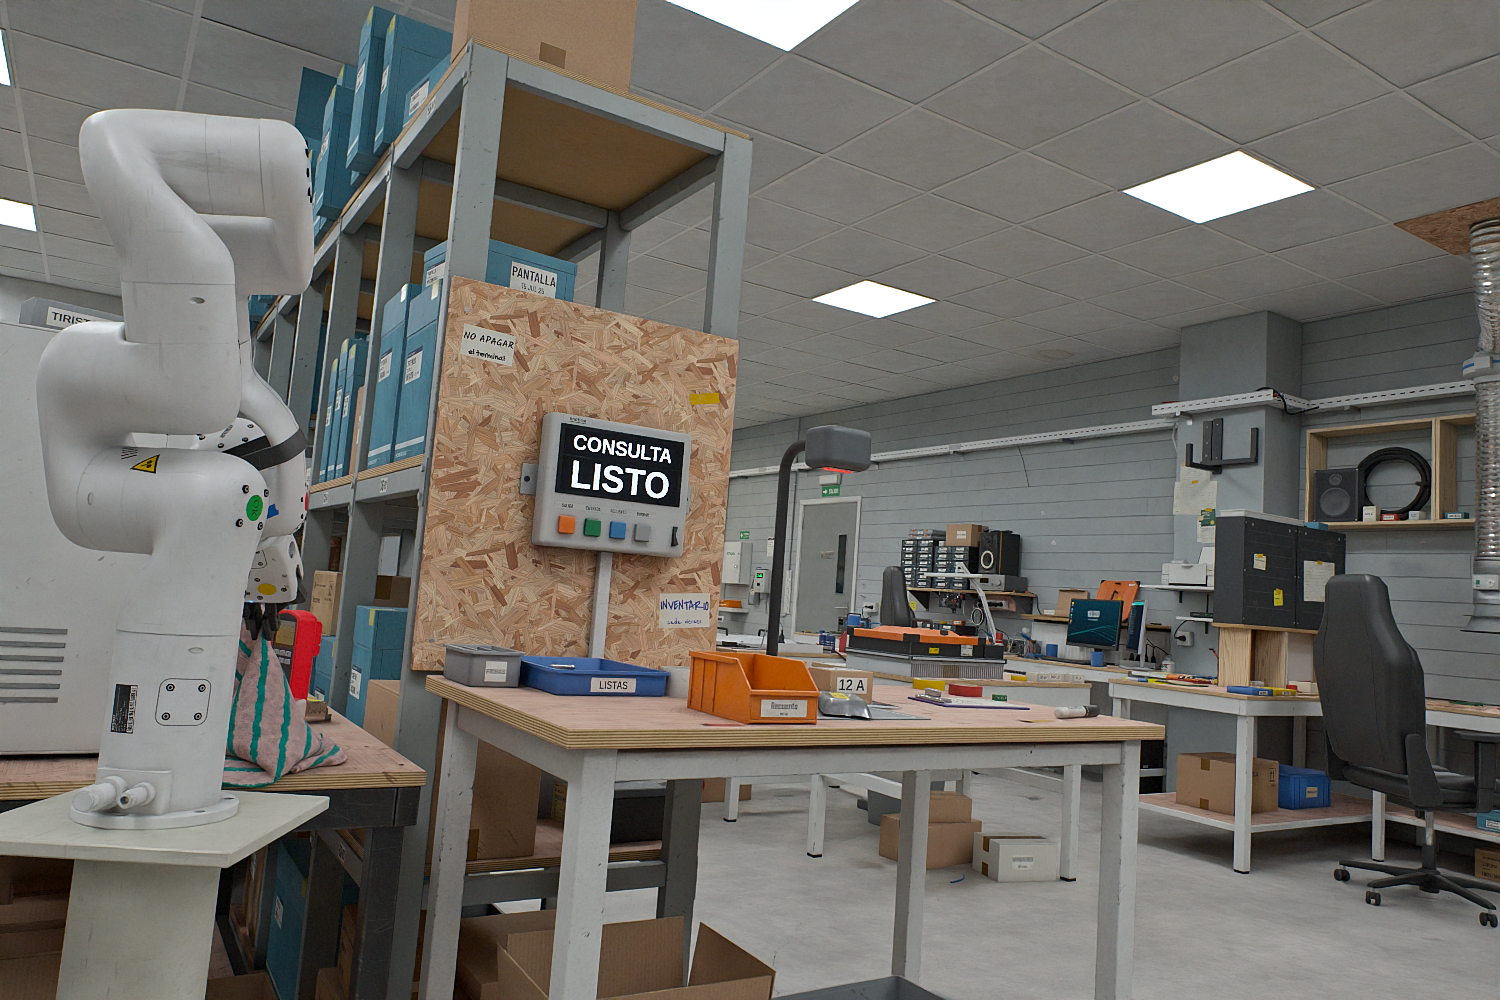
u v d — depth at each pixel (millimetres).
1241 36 3397
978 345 7533
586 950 1105
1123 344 7221
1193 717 6309
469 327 1631
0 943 1505
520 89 1739
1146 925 3665
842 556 10068
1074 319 6710
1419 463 5673
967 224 5212
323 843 1978
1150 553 7148
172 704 854
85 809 795
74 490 874
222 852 783
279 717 1243
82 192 5700
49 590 1218
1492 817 4830
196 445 1094
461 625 1603
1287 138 4069
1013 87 3831
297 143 906
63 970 831
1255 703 4644
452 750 1503
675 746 1152
